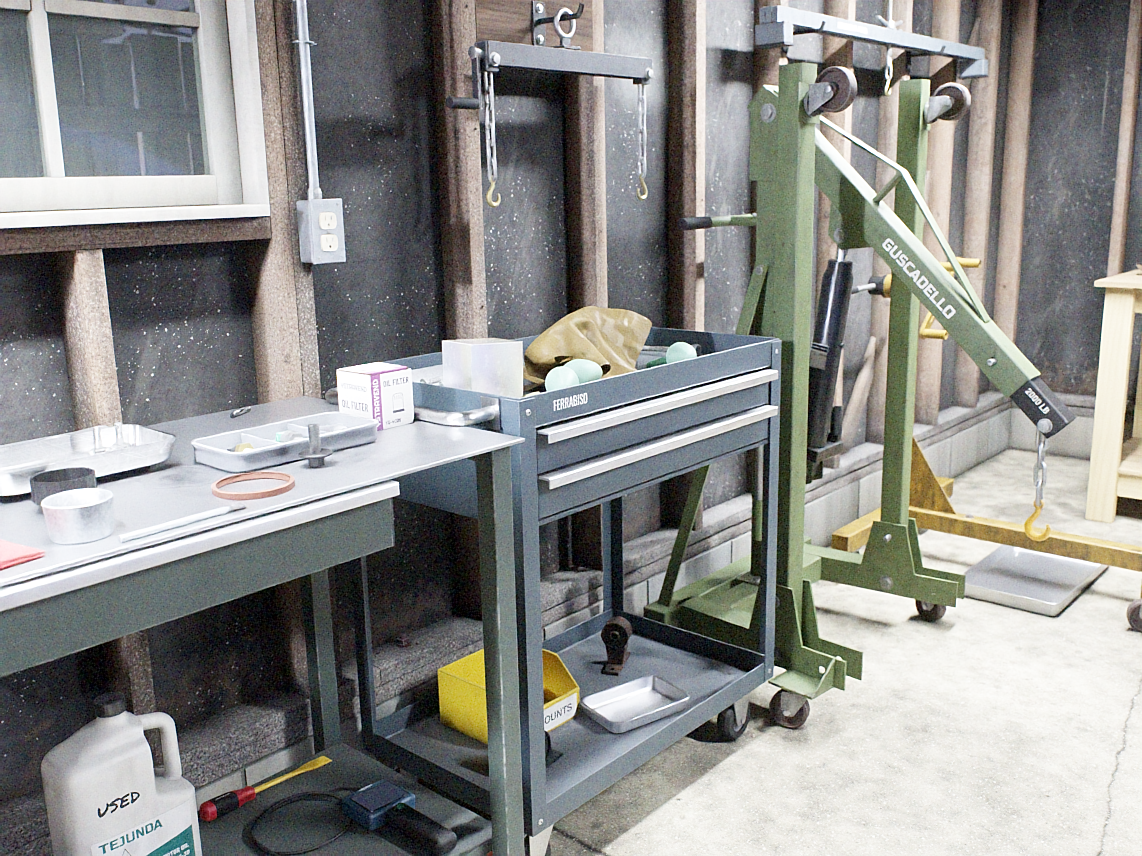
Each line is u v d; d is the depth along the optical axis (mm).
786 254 2299
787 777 2226
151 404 1813
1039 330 4754
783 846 1995
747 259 3156
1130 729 2383
